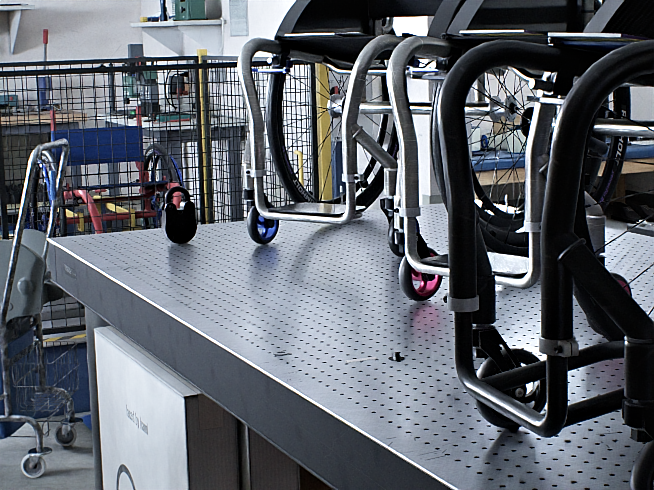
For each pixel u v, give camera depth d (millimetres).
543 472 1510
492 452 1585
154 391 2701
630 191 9782
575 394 1819
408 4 3309
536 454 1573
